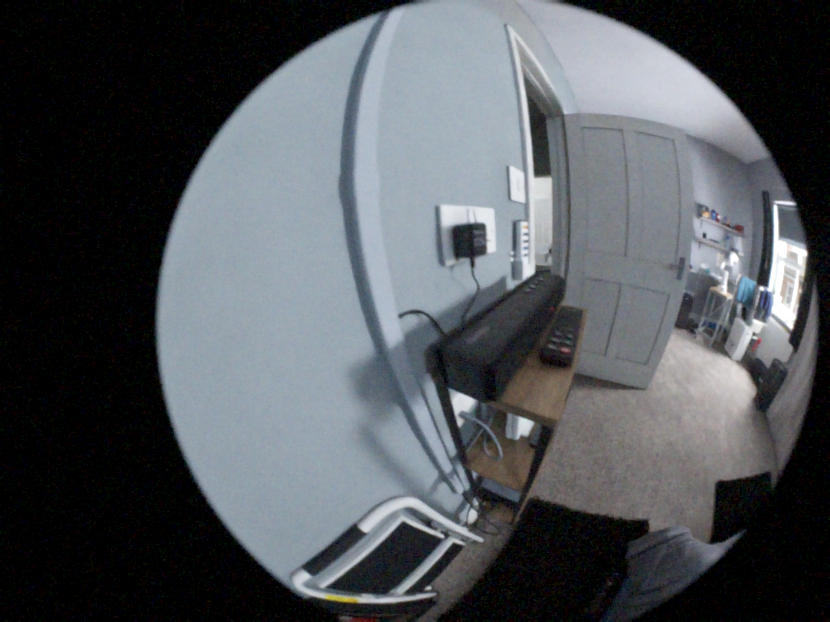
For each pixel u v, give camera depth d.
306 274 0.121
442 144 0.201
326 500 0.132
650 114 0.984
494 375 0.176
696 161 1.088
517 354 0.216
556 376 0.233
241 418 0.065
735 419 0.640
